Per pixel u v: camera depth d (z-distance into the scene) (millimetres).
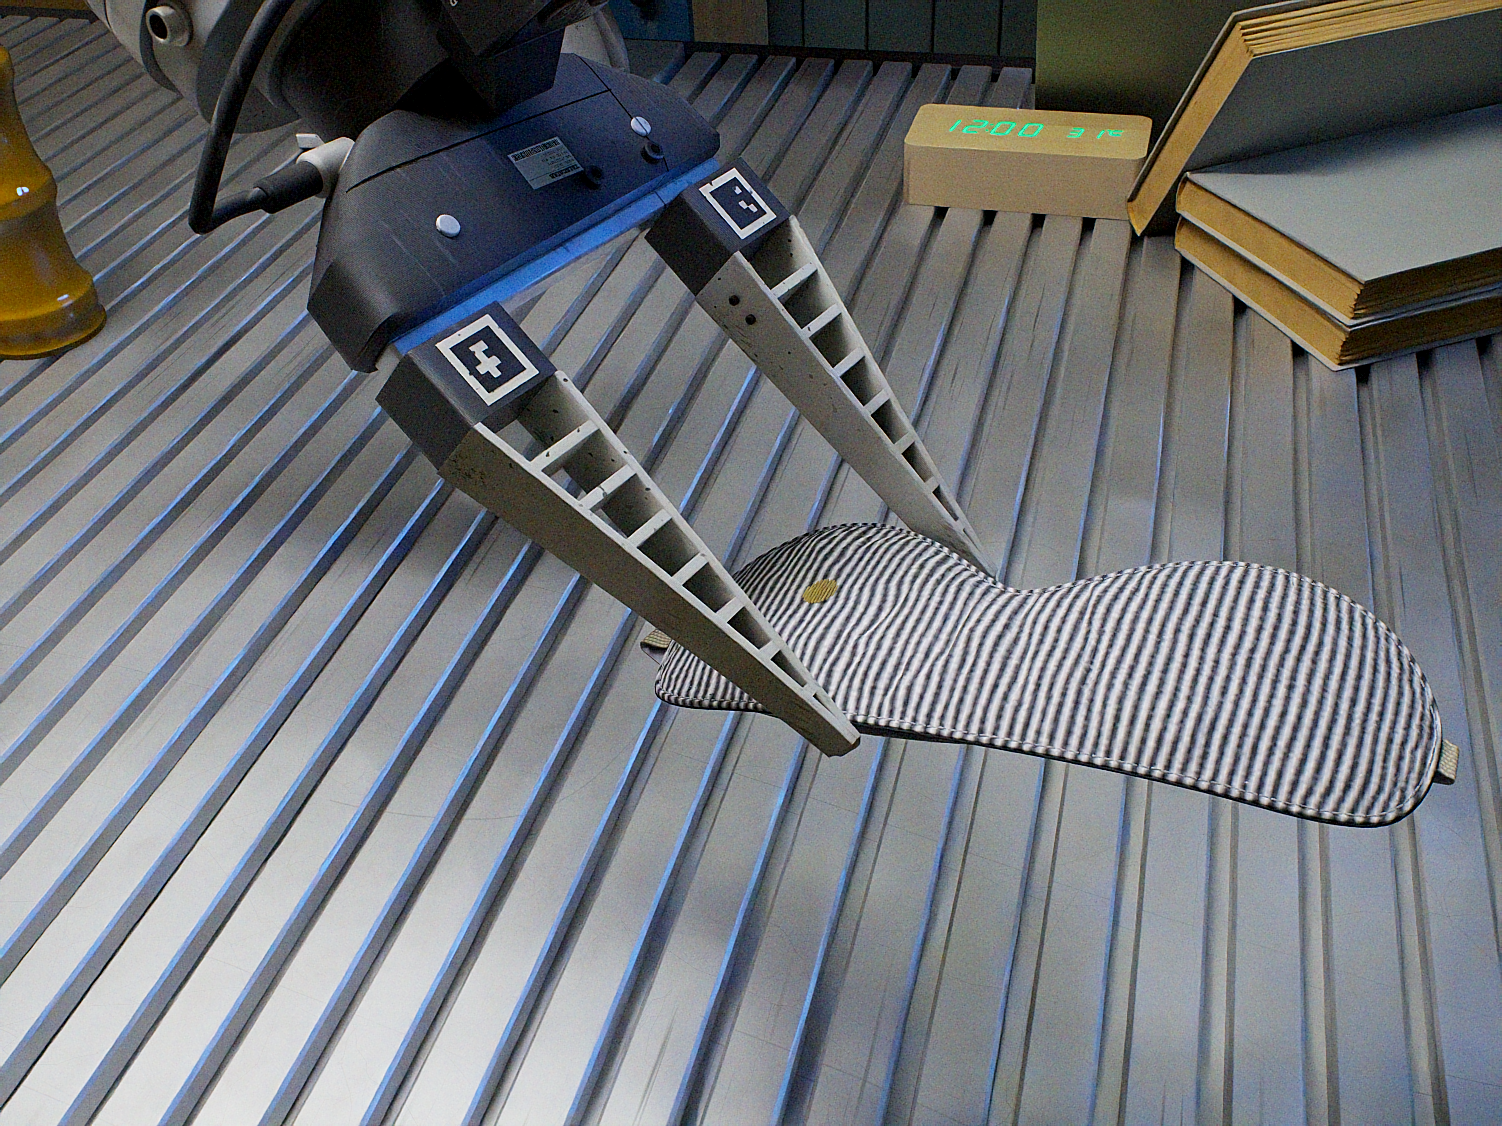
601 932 515
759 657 350
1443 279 765
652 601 350
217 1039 490
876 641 371
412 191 345
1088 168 913
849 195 993
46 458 776
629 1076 471
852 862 542
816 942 508
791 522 696
